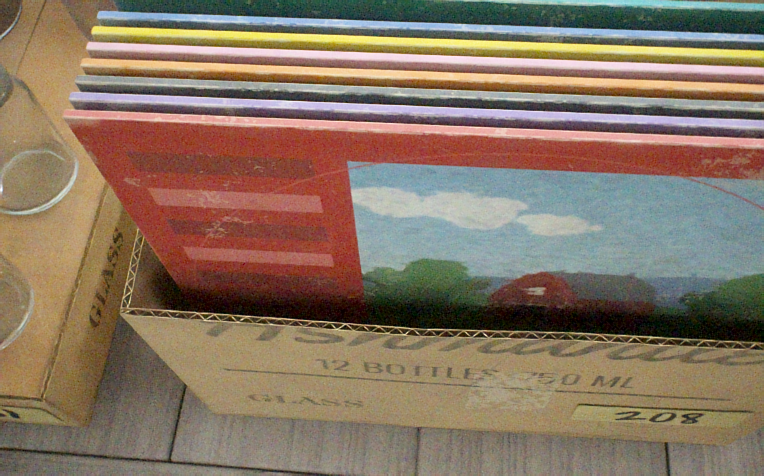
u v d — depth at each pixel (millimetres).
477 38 261
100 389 529
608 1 263
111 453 508
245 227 305
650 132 241
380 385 420
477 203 275
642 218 276
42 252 574
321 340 355
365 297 363
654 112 244
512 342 340
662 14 265
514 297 351
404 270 332
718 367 355
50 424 512
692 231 282
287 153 253
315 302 374
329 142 246
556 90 249
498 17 271
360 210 286
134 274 368
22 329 543
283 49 262
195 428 514
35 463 505
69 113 244
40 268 567
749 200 260
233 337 362
